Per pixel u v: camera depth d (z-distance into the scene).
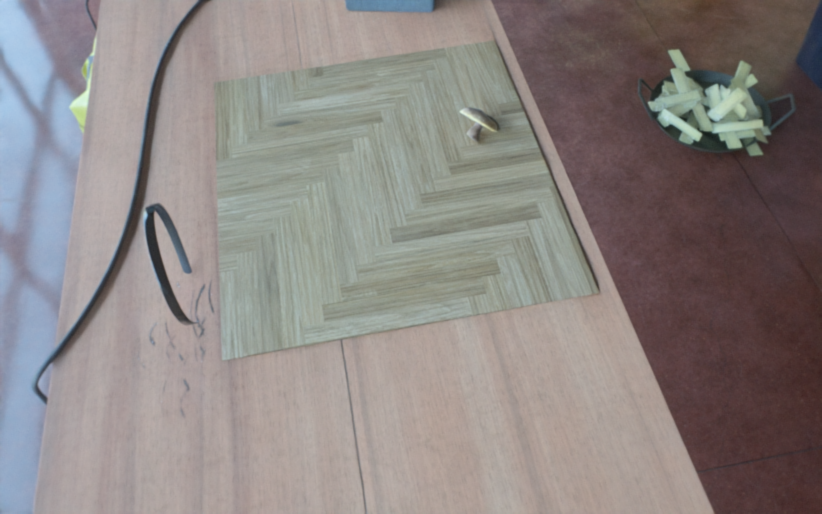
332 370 0.747
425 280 0.807
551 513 0.650
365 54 1.060
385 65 1.038
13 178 2.426
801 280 2.045
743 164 2.322
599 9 2.853
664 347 1.935
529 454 0.684
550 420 0.704
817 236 2.136
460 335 0.766
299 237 0.852
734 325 1.967
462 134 0.945
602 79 2.601
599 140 2.416
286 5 1.142
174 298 0.702
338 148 0.940
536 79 2.616
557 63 2.665
